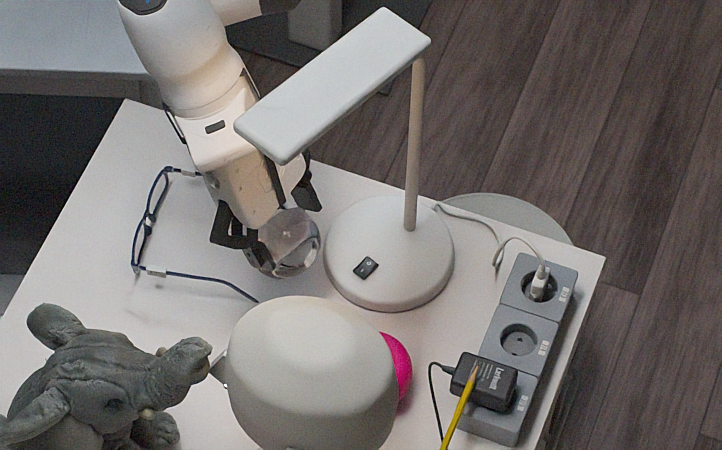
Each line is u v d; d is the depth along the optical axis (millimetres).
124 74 2197
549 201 3032
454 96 3141
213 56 1784
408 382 1963
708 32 3221
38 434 1782
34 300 2056
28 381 1874
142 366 1777
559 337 2040
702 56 3193
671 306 2930
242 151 1796
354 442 1691
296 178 1938
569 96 3144
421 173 3058
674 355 2884
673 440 2807
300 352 1643
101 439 1817
